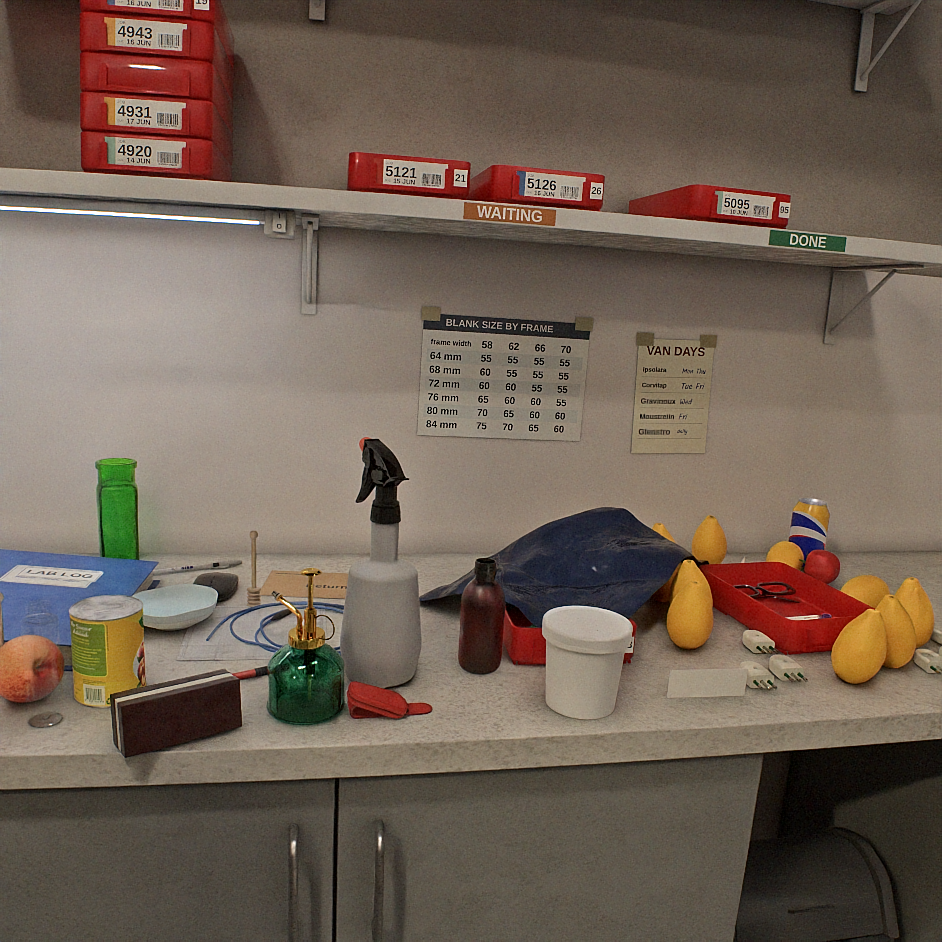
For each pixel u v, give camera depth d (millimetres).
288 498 1410
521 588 1179
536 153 1376
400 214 1091
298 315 1350
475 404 1435
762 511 1589
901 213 1524
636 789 929
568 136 1380
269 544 1420
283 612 1140
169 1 992
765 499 1585
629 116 1392
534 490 1491
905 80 1471
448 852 899
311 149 1308
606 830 933
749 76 1416
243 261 1316
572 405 1469
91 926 838
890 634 1059
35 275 1261
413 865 894
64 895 825
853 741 949
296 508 1416
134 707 770
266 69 1270
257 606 1169
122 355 1311
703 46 1390
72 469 1332
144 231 1279
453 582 1300
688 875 969
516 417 1454
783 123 1445
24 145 1227
